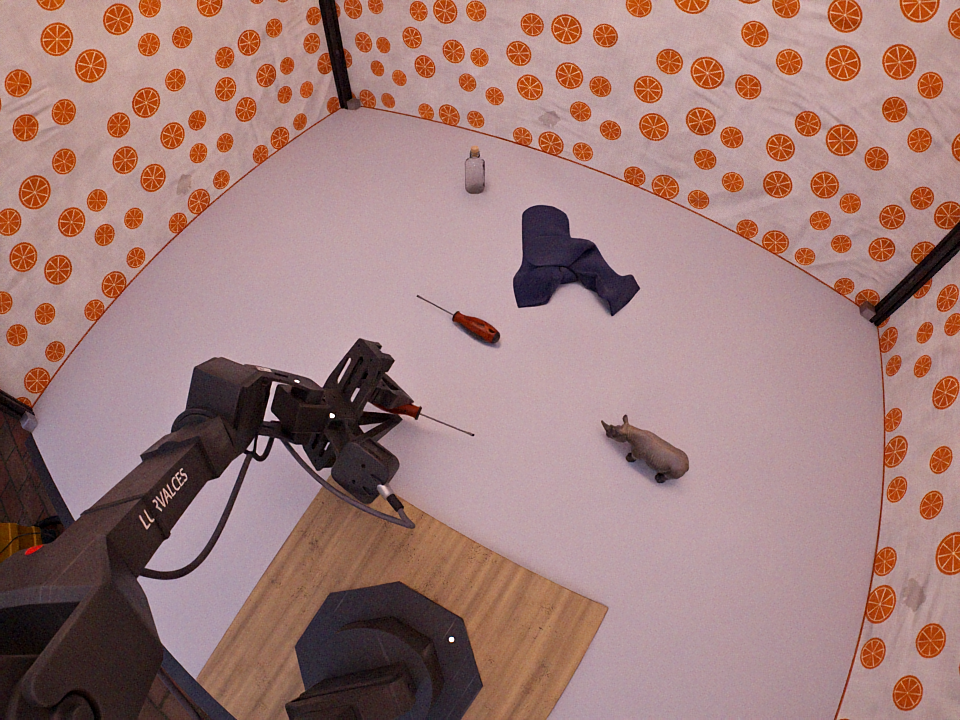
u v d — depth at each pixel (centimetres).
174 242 72.6
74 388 53.9
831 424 52.1
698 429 52.6
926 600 26.5
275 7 62.9
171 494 14.0
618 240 71.2
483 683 35.4
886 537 39.5
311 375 56.6
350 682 25.8
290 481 48.6
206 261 69.0
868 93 37.4
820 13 33.5
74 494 44.0
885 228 50.6
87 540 7.8
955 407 34.8
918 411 43.2
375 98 94.8
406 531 44.5
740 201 68.2
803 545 42.8
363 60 85.4
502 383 56.3
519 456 51.1
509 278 65.9
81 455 47.5
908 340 51.0
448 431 52.8
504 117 83.0
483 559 43.0
